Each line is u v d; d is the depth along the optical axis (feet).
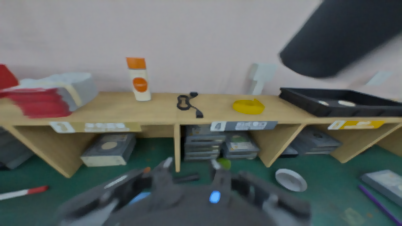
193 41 1.670
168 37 1.615
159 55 1.739
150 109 1.377
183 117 1.265
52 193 1.464
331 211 1.474
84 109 1.287
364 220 1.412
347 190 1.721
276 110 1.562
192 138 1.631
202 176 1.776
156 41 1.631
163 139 2.427
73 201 0.230
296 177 1.812
